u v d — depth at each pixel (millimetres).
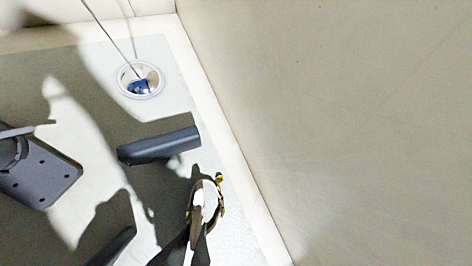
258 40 114
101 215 208
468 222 53
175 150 187
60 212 197
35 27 232
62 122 217
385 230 82
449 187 53
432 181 57
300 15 77
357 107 70
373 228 89
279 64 105
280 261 265
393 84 56
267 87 128
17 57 218
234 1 122
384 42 54
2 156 170
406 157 61
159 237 222
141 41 274
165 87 269
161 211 229
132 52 265
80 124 223
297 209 170
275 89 120
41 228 189
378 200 79
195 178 252
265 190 249
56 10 227
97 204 210
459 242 57
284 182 172
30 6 212
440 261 65
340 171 94
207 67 267
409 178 63
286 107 116
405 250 77
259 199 277
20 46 222
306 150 115
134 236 206
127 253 208
